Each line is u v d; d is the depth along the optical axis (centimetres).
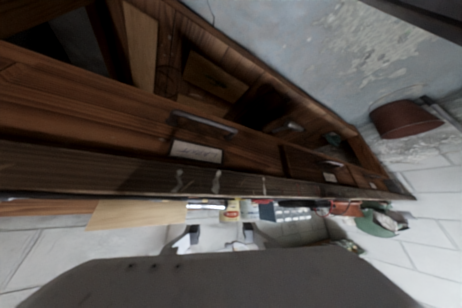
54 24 50.1
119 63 57.2
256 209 65.5
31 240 39.6
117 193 9.4
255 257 8.3
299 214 82.6
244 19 48.0
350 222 50.6
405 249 80.9
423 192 80.9
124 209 28.5
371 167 94.6
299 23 48.9
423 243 76.3
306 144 126.1
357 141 105.8
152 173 11.1
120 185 9.6
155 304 5.8
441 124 75.1
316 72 67.6
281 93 65.7
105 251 46.0
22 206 40.1
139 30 40.6
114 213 27.3
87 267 7.6
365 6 44.4
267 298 6.0
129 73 56.2
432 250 73.3
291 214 78.5
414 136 89.5
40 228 41.5
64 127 11.8
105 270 7.5
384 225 60.9
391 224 59.3
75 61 63.7
